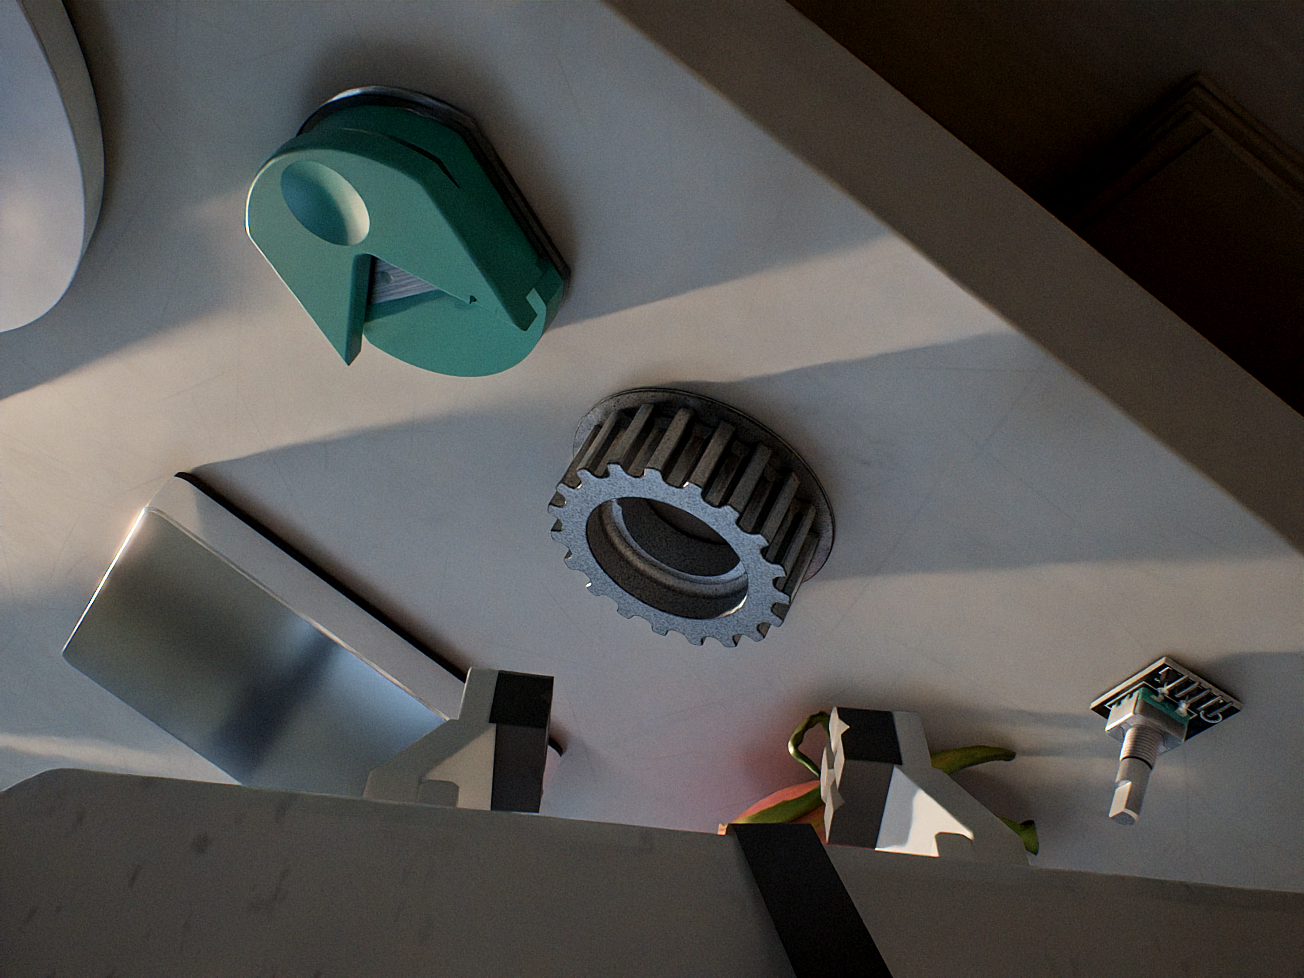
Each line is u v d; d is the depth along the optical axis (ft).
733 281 0.910
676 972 0.602
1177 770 1.070
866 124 0.861
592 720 1.380
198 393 1.260
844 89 0.865
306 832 0.651
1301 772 1.015
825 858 0.661
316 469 1.268
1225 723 1.012
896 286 0.860
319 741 1.544
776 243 0.874
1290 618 0.917
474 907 0.622
